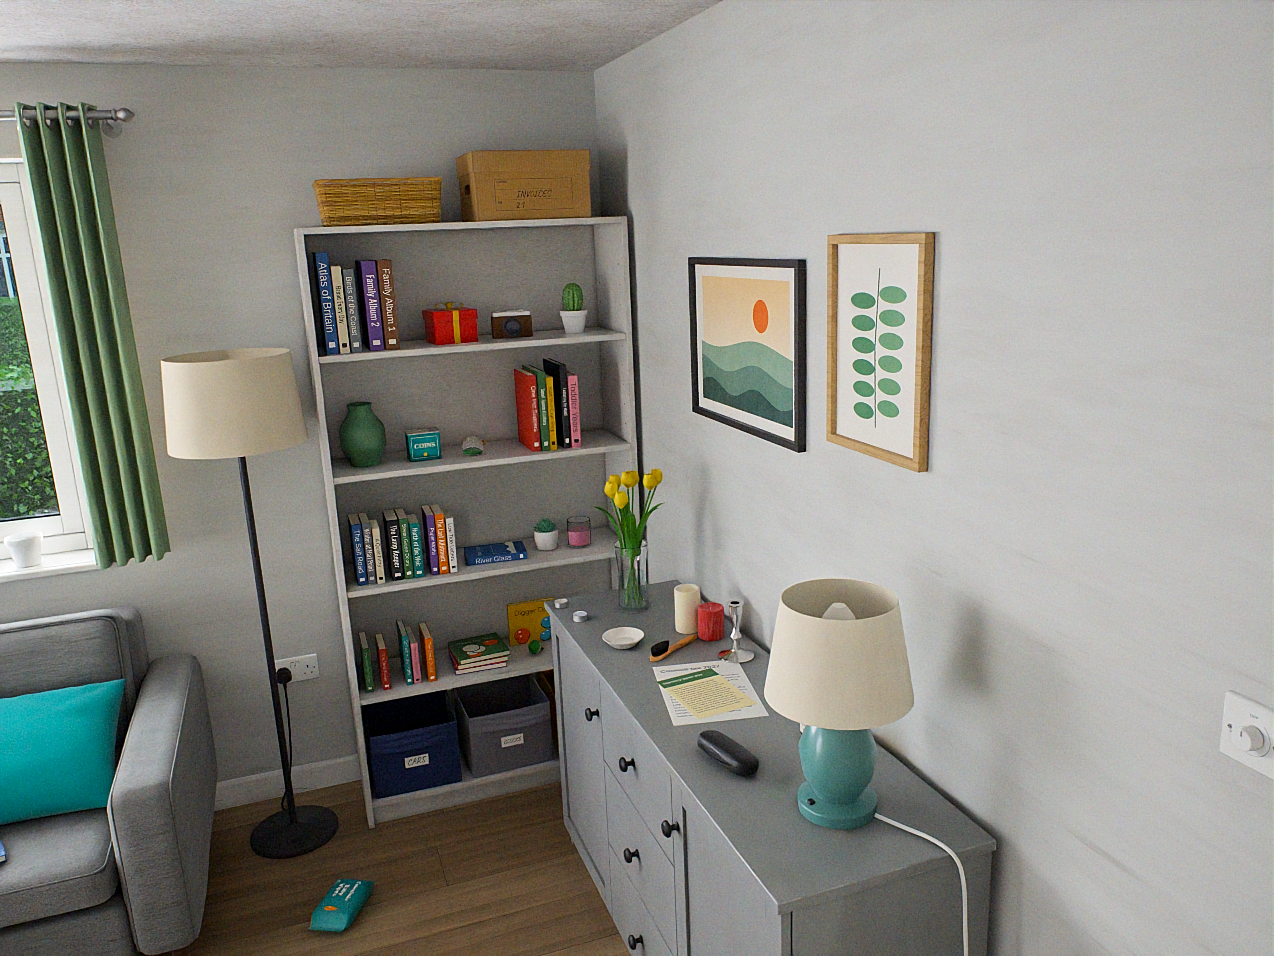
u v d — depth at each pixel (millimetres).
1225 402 1191
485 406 3291
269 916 2765
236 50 2643
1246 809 1232
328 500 2965
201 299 2963
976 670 1709
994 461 1599
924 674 1859
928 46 1628
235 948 2644
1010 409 1548
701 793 1847
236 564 3163
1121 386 1336
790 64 2049
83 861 2342
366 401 3153
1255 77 1106
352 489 3197
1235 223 1150
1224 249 1167
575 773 2826
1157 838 1373
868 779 1725
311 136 2971
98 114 2659
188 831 2445
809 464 2180
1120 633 1391
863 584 1767
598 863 2696
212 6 2154
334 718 3386
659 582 2966
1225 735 1237
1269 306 1123
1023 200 1467
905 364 1783
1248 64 1112
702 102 2473
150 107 2810
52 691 2705
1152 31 1224
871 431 1915
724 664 2387
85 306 2775
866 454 1916
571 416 3140
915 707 1901
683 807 1951
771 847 1678
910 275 1737
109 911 2370
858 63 1821
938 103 1622
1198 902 1320
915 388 1740
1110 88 1294
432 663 3160
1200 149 1181
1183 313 1231
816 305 2069
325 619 3301
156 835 2347
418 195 2829
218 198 2920
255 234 2976
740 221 2354
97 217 2692
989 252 1550
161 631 3128
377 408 3169
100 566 2884
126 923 2393
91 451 2861
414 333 3159
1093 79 1318
